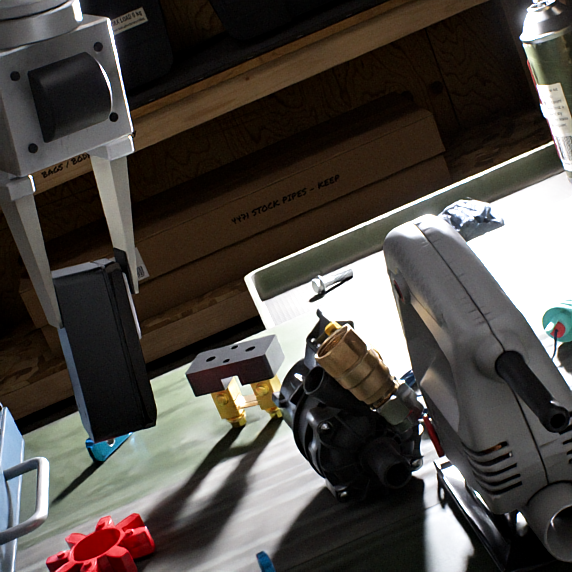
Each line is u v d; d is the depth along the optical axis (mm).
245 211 3012
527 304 1159
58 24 854
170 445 1178
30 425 3023
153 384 1326
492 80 3433
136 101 2862
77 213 3373
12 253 3376
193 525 1025
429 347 873
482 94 3439
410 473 909
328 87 3379
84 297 933
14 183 881
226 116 3362
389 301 1287
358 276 1529
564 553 761
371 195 3054
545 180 1581
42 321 3006
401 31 2902
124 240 952
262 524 985
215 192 3114
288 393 998
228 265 3045
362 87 3391
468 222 1474
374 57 3375
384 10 2873
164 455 1164
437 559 858
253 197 3007
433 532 889
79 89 858
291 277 1579
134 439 1220
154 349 3010
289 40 2865
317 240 3062
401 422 899
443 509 910
